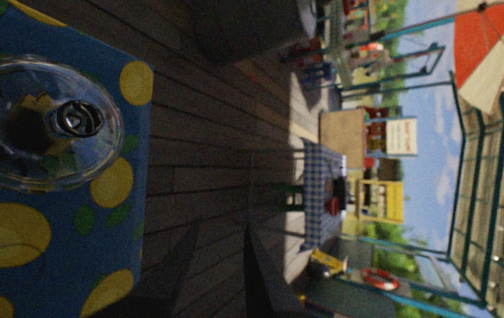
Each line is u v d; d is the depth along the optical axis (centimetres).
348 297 330.9
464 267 435.9
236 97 186.8
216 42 138.5
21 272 23.4
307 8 122.4
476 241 421.5
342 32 234.0
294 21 114.8
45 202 25.2
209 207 156.2
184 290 135.7
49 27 25.6
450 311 299.3
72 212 27.4
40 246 24.7
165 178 124.4
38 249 24.5
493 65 220.6
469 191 483.7
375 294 341.4
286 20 114.9
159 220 120.8
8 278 22.6
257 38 127.4
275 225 254.5
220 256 166.6
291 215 300.9
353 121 395.6
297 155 324.3
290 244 296.6
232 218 180.3
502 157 352.2
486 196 406.1
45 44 25.3
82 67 28.4
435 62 443.0
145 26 114.3
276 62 260.1
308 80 324.5
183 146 135.8
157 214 119.7
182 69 135.6
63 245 26.5
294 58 256.5
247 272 12.2
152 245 116.9
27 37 24.0
